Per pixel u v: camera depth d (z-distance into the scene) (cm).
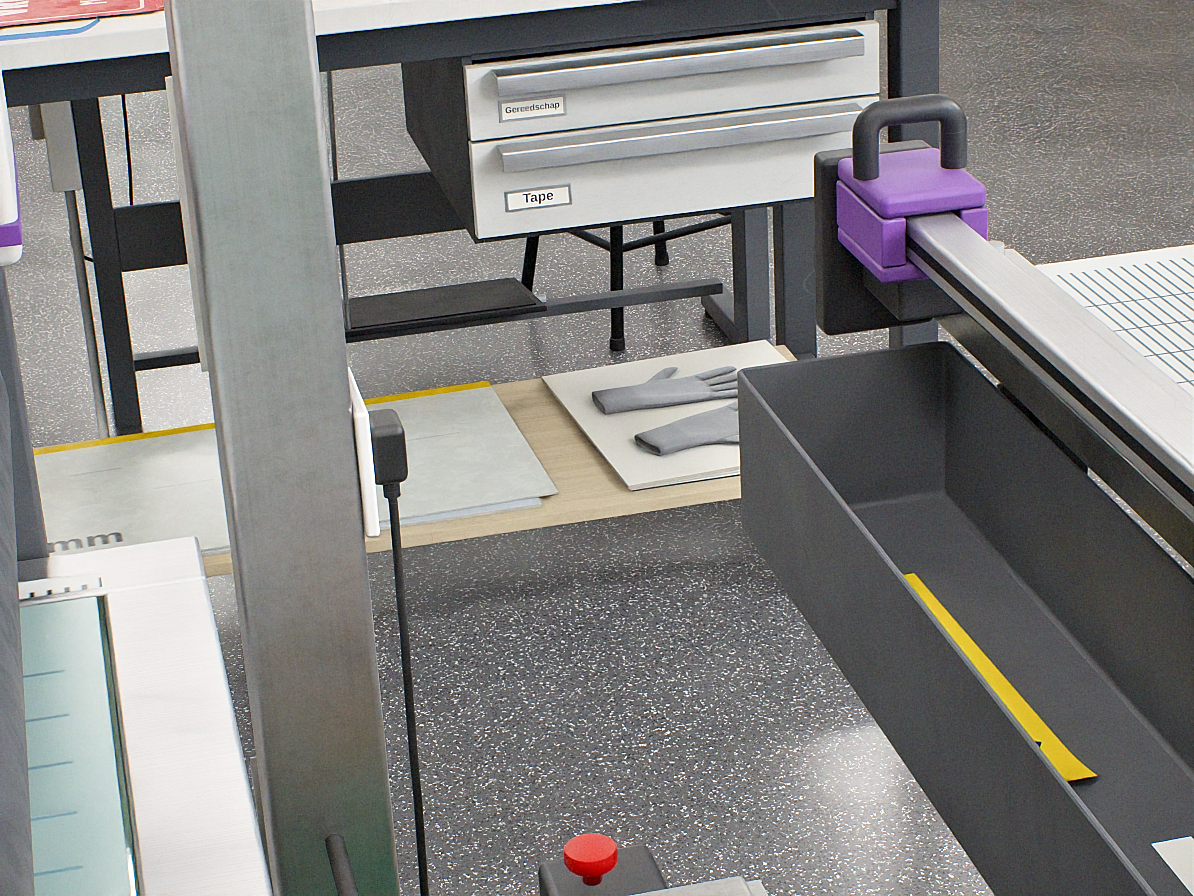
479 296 407.5
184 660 135.2
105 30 266.6
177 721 129.1
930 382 184.3
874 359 182.5
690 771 293.0
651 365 354.0
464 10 274.2
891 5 293.1
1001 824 137.0
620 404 338.2
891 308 175.0
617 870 147.4
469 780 293.7
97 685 133.1
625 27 286.5
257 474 149.8
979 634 167.7
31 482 147.7
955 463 184.8
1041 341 149.3
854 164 172.5
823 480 162.2
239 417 148.1
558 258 460.7
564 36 285.3
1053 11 608.0
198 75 139.6
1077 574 164.1
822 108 294.3
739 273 402.8
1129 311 175.4
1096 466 157.3
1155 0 613.0
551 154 285.9
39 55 265.3
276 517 151.2
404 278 455.1
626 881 146.3
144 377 416.9
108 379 417.0
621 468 322.1
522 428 338.5
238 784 123.1
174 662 135.1
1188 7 605.2
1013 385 169.6
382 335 403.7
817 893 268.6
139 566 146.2
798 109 294.4
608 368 353.8
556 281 449.4
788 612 328.3
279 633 154.3
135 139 547.1
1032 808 131.7
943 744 145.1
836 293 182.6
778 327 364.0
